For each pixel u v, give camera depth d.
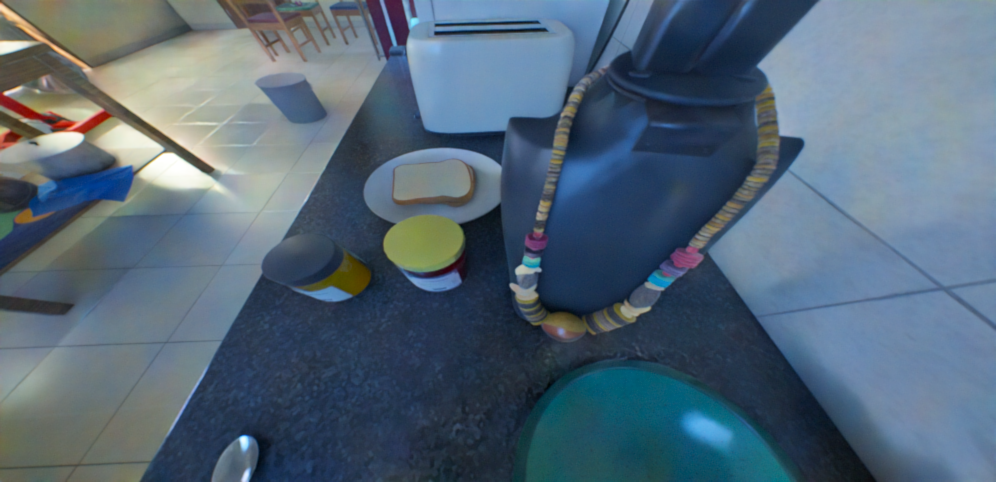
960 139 0.154
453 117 0.470
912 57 0.169
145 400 0.882
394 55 0.421
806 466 0.201
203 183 1.631
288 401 0.231
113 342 1.007
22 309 0.982
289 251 0.234
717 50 0.116
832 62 0.207
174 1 3.782
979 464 0.153
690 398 0.202
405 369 0.247
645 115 0.128
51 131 1.981
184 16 3.947
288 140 1.955
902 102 0.174
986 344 0.149
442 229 0.236
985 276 0.148
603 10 0.504
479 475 0.199
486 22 0.434
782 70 0.241
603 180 0.148
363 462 0.204
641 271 0.188
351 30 4.024
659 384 0.208
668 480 0.192
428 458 0.205
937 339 0.165
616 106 0.134
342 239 0.350
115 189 1.282
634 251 0.176
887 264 0.184
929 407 0.170
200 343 1.002
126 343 1.005
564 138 0.141
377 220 0.373
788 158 0.146
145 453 0.792
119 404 0.875
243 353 0.257
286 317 0.281
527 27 0.405
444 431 0.216
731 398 0.230
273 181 1.639
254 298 0.295
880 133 0.184
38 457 0.789
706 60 0.121
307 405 0.229
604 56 0.568
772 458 0.173
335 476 0.199
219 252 1.283
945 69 0.157
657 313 0.281
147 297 1.129
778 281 0.253
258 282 0.309
